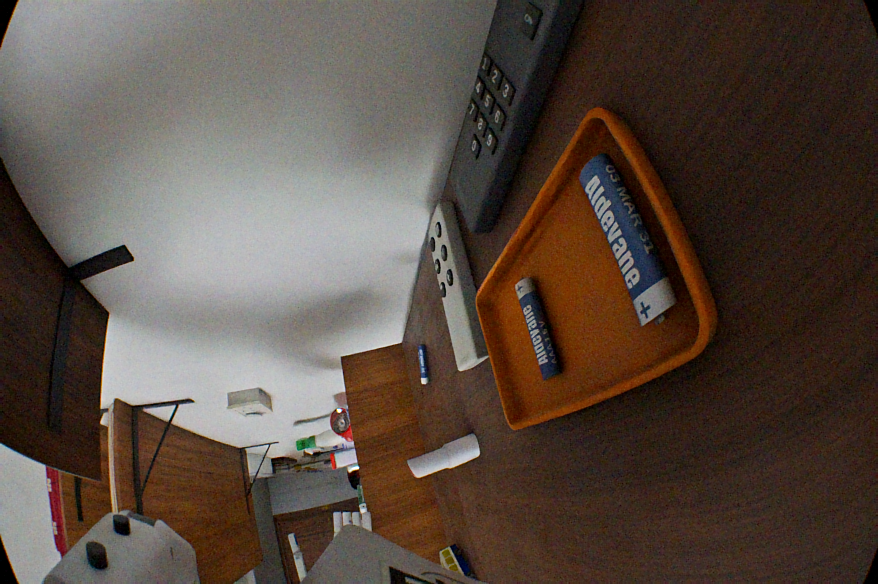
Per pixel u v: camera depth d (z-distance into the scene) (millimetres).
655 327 82
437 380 342
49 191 65
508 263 159
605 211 84
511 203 163
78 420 109
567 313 126
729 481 53
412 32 153
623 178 88
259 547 907
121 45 64
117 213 133
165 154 133
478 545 274
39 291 69
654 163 77
